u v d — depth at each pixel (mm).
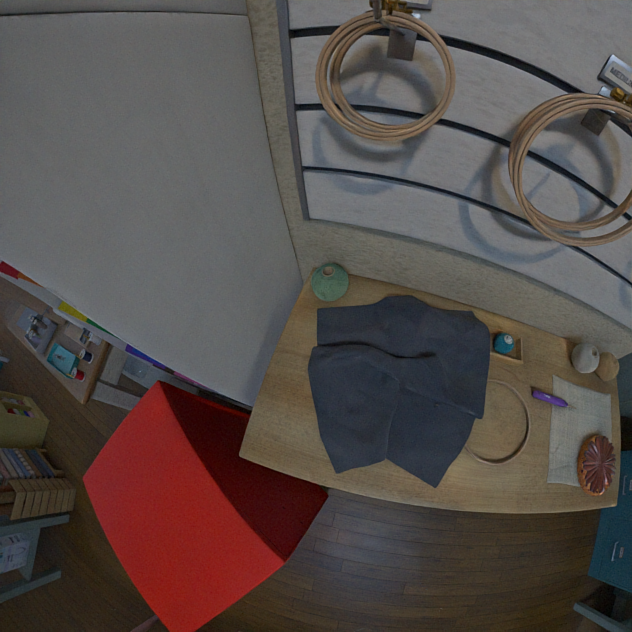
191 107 105
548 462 408
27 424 562
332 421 393
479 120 178
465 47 105
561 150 172
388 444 388
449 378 446
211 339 292
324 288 433
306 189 318
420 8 73
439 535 1014
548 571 929
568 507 372
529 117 135
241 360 389
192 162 148
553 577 909
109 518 276
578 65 77
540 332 525
